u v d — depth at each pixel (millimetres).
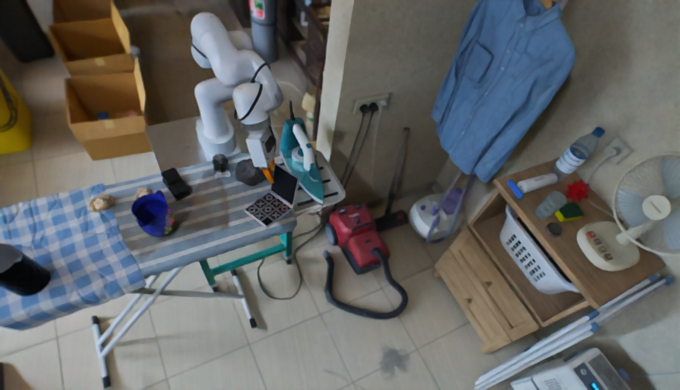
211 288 1960
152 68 2779
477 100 1508
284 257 2102
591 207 1498
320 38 2512
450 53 1563
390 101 1645
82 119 2286
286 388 1764
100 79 2257
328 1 2684
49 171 2161
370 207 2417
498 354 2043
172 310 1864
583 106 1497
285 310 1968
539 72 1206
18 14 2359
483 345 1996
